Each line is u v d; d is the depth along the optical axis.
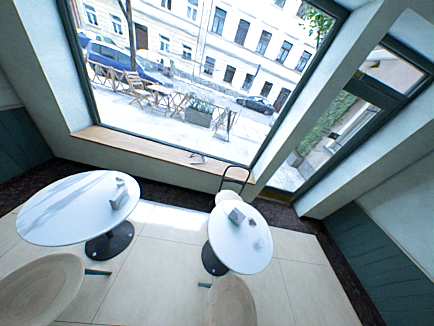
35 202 0.751
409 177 1.531
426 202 1.367
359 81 1.289
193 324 1.022
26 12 0.898
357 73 1.244
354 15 0.964
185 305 1.089
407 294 1.313
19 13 0.869
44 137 1.504
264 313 1.208
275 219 2.164
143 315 0.978
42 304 0.637
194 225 1.649
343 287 1.634
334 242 2.104
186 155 1.831
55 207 0.764
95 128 1.654
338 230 2.096
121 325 0.912
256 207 2.238
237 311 0.850
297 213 2.445
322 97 1.134
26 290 0.653
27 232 0.645
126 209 0.887
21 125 1.293
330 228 2.221
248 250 0.938
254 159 1.973
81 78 1.372
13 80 1.133
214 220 1.037
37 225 0.678
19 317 0.590
